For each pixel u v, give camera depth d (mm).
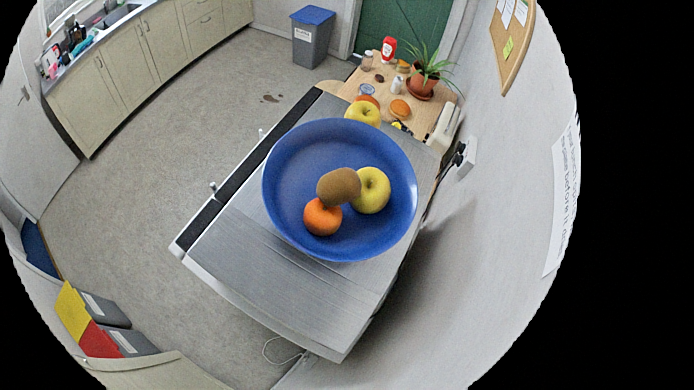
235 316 1262
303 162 484
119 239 1464
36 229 1356
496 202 376
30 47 905
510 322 128
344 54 2400
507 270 223
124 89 1763
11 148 904
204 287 1349
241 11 2471
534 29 273
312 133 477
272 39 2647
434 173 493
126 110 1888
